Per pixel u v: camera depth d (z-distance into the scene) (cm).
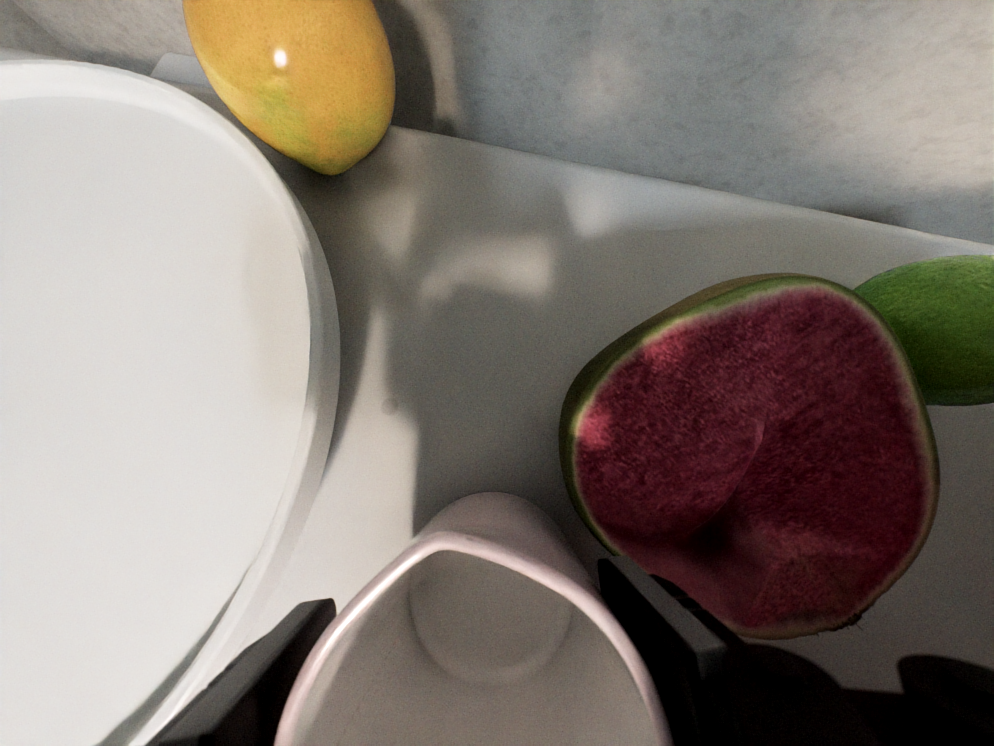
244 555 10.6
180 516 10.9
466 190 16.9
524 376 14.6
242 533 10.7
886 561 8.8
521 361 14.8
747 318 8.8
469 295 15.6
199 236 13.3
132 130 14.6
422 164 17.3
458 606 12.0
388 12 21.9
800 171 24.7
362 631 7.7
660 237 16.0
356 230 16.5
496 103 25.8
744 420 9.0
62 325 12.6
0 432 11.7
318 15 11.2
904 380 8.8
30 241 13.4
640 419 8.9
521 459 13.8
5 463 11.4
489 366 14.8
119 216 13.6
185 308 12.6
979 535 12.8
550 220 16.4
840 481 9.1
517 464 13.8
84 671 9.9
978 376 10.1
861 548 9.0
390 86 14.1
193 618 10.2
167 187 13.9
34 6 28.3
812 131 22.0
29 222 13.6
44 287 12.9
